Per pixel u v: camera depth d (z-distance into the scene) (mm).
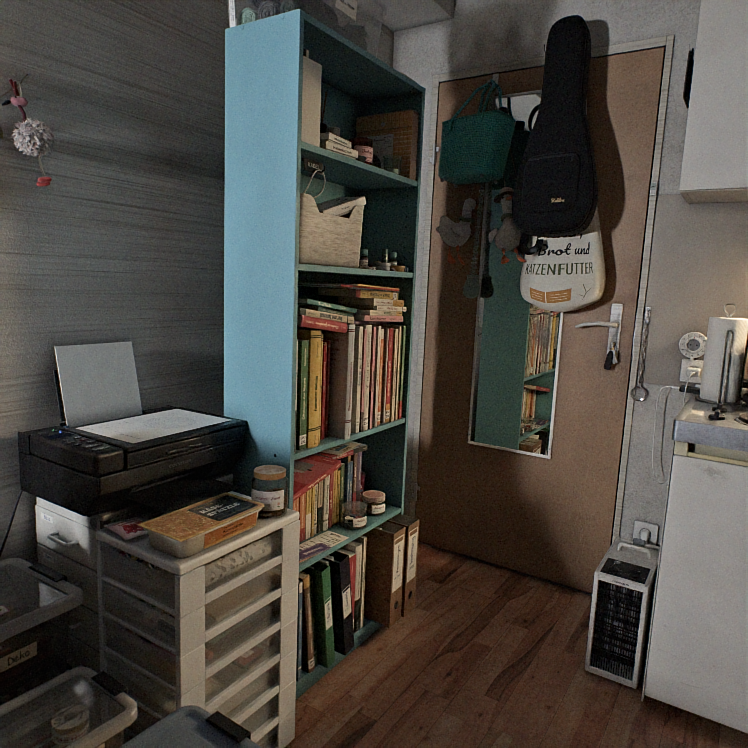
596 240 2063
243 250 1500
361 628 1898
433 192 2498
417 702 1674
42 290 1412
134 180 1581
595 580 1787
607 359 2146
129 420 1495
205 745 924
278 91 1388
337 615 1729
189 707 1003
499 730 1581
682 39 1958
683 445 1553
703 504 1542
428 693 1713
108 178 1519
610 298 2156
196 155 1739
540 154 2027
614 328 2153
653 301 2081
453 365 2524
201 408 1868
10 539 1418
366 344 1735
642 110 2037
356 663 1835
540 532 2392
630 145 2068
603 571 1789
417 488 2677
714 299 1981
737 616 1527
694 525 1559
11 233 1340
